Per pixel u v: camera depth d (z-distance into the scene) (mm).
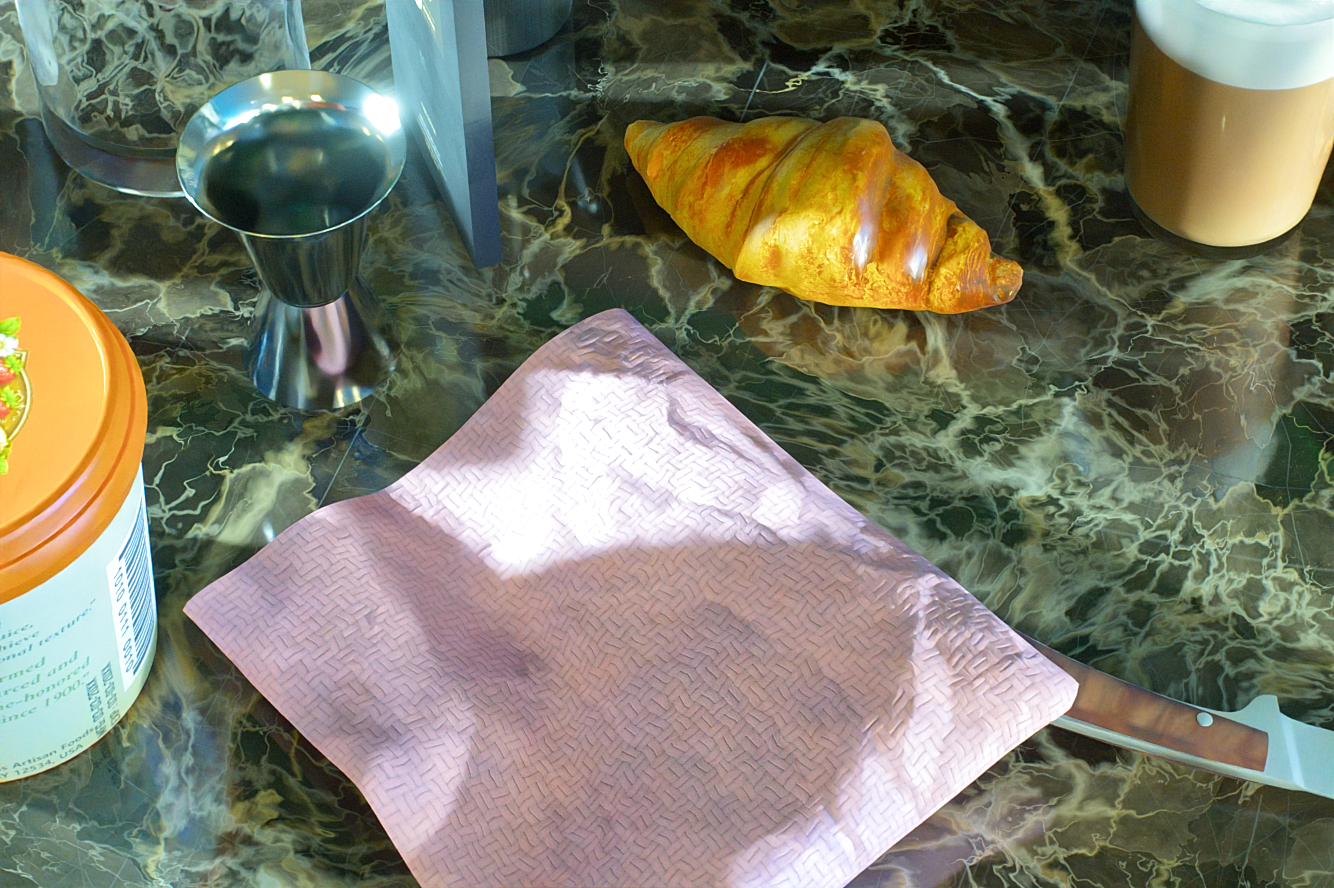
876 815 780
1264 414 897
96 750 827
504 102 978
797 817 775
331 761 806
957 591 812
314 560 846
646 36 996
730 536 829
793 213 900
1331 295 925
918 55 990
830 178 900
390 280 931
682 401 871
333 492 881
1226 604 855
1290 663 842
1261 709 823
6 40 996
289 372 894
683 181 926
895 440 892
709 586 823
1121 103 976
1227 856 805
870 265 901
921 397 902
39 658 776
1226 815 812
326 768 823
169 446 892
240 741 829
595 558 842
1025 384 904
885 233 900
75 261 936
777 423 896
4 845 809
